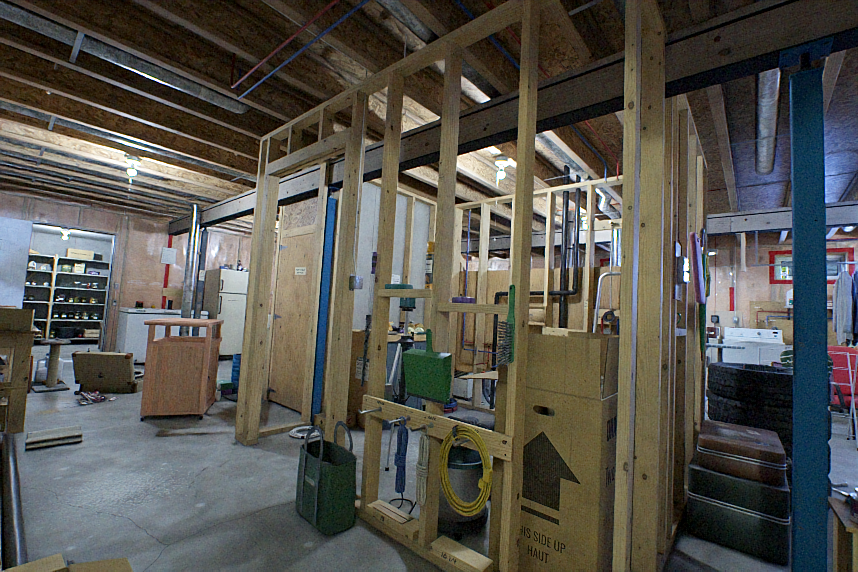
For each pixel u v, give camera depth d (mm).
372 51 2122
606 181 3394
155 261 6568
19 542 1483
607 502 1412
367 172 3134
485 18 1683
